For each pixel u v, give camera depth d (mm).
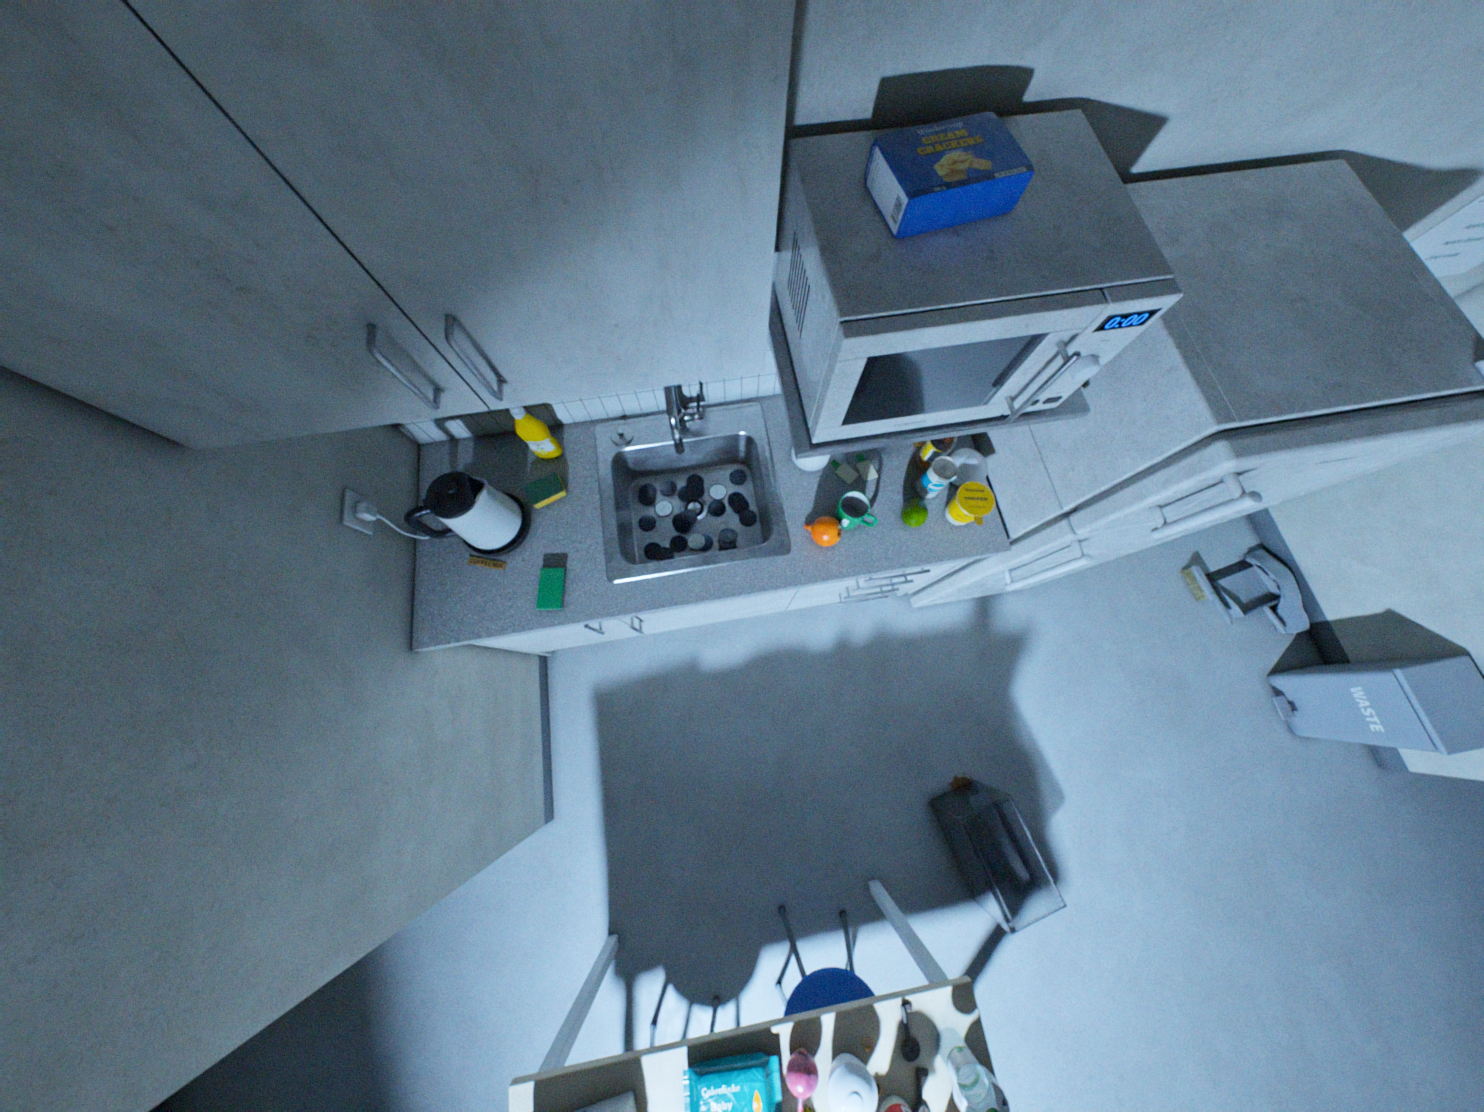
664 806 1854
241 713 753
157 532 678
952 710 1978
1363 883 1809
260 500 842
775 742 1931
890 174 626
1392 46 775
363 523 1069
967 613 2103
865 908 1761
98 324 511
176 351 559
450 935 1718
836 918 1751
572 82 384
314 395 663
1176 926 1758
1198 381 764
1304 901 1788
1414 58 799
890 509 1302
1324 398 758
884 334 616
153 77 341
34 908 510
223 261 470
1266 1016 1680
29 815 517
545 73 376
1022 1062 1632
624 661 2019
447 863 1183
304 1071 1597
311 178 416
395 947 1705
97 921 556
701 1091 1007
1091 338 703
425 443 1343
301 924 795
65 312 492
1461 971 1728
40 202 399
